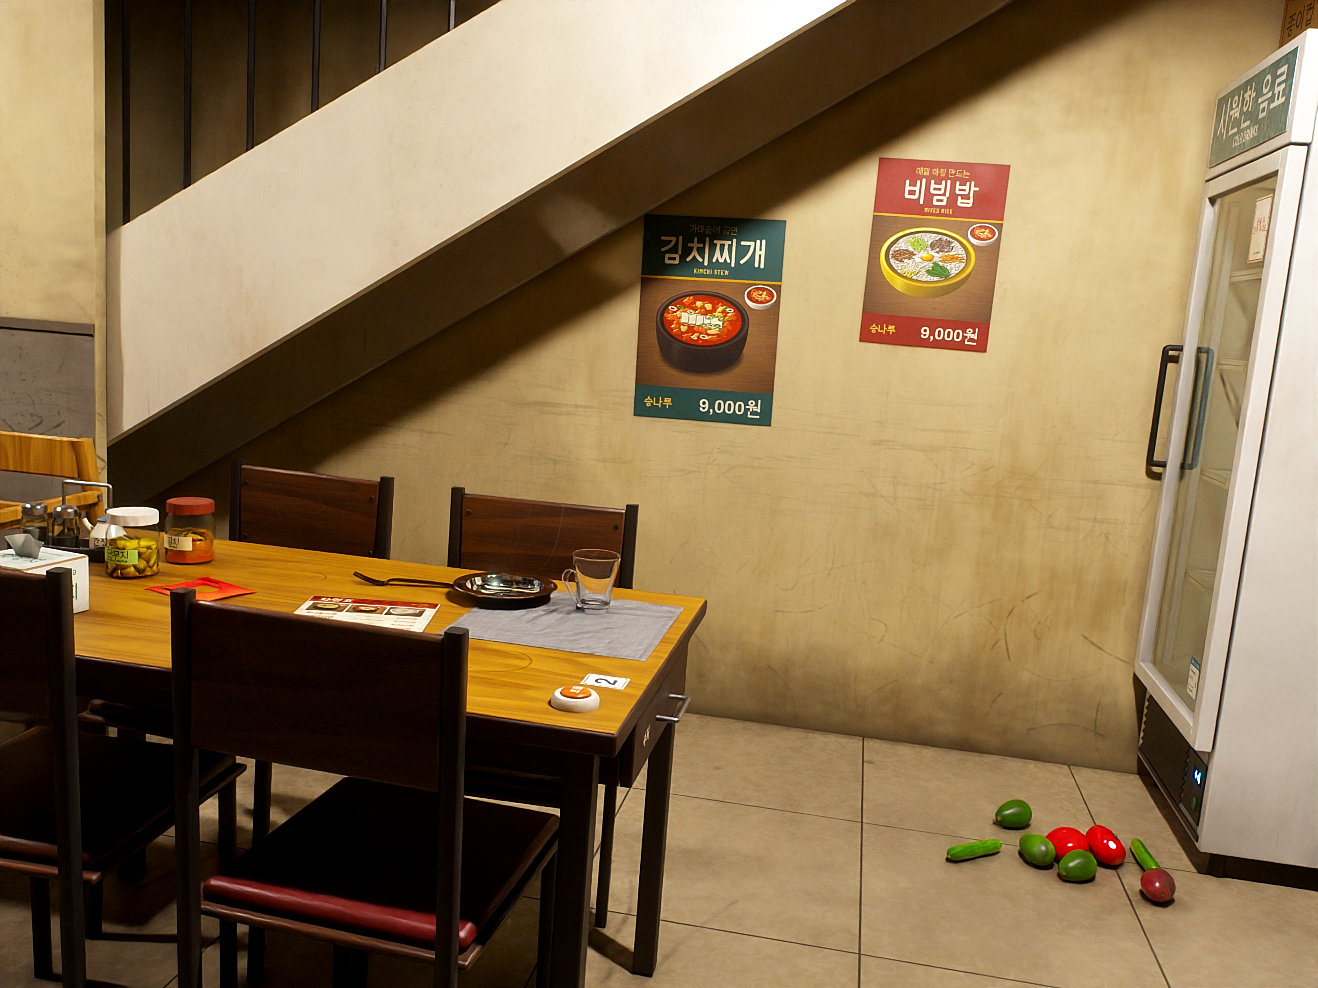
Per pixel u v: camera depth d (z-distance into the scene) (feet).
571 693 4.576
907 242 10.227
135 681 4.736
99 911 6.694
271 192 8.204
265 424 11.538
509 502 6.995
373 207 8.075
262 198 8.224
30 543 5.258
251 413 11.550
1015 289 10.119
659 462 10.965
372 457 11.526
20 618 4.454
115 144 11.568
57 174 8.356
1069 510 10.304
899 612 10.732
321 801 5.417
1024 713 10.645
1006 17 9.812
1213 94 9.593
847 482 10.649
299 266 8.245
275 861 4.818
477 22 7.745
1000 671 10.631
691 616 6.131
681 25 7.491
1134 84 9.697
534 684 4.835
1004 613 10.547
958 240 10.142
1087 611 10.402
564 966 4.648
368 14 10.876
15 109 8.345
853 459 10.608
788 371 10.605
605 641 5.534
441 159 7.930
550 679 4.916
